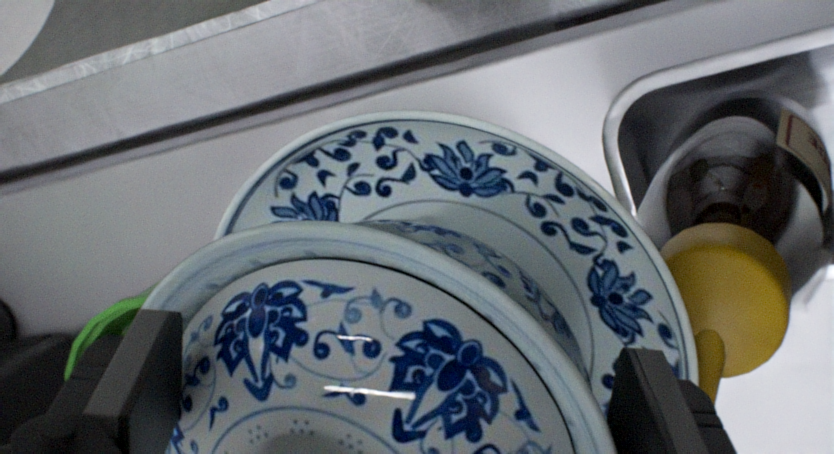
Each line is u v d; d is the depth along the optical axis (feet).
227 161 1.469
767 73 1.153
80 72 1.739
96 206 1.576
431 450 0.554
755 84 1.175
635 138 1.211
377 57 1.552
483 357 0.565
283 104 2.064
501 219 0.742
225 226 0.775
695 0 1.224
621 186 1.210
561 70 1.262
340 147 0.738
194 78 1.672
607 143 1.198
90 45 0.939
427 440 0.553
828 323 1.254
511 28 1.468
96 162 1.642
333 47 1.571
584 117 1.272
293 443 0.572
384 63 1.552
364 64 1.563
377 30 1.538
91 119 1.768
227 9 1.190
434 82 1.323
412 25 1.516
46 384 1.600
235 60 1.636
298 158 0.746
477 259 0.629
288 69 1.609
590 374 0.764
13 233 1.651
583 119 1.273
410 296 0.573
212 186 1.492
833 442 1.303
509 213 0.737
